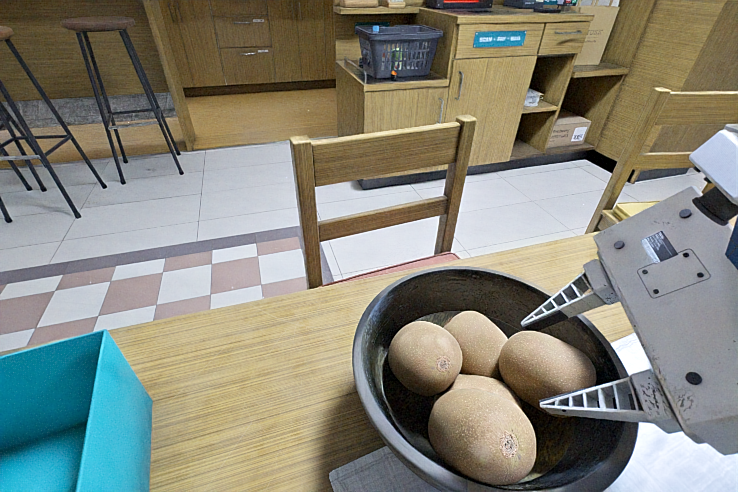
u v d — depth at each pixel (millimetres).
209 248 1736
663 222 232
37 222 1884
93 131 2907
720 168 152
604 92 2378
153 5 2175
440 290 349
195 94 3705
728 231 202
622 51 2221
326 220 797
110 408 245
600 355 276
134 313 1406
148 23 2360
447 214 909
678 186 2325
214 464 290
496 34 1829
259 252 1718
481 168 2394
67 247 1724
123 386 275
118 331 393
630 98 2247
